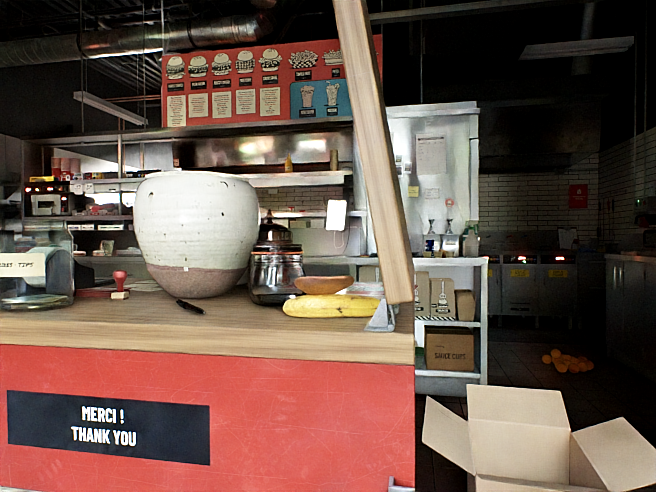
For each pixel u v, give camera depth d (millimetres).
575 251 4738
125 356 616
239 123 3371
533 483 954
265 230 1050
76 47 4587
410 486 539
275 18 4293
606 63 5195
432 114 3079
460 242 3066
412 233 3131
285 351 562
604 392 2842
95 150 7110
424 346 3036
